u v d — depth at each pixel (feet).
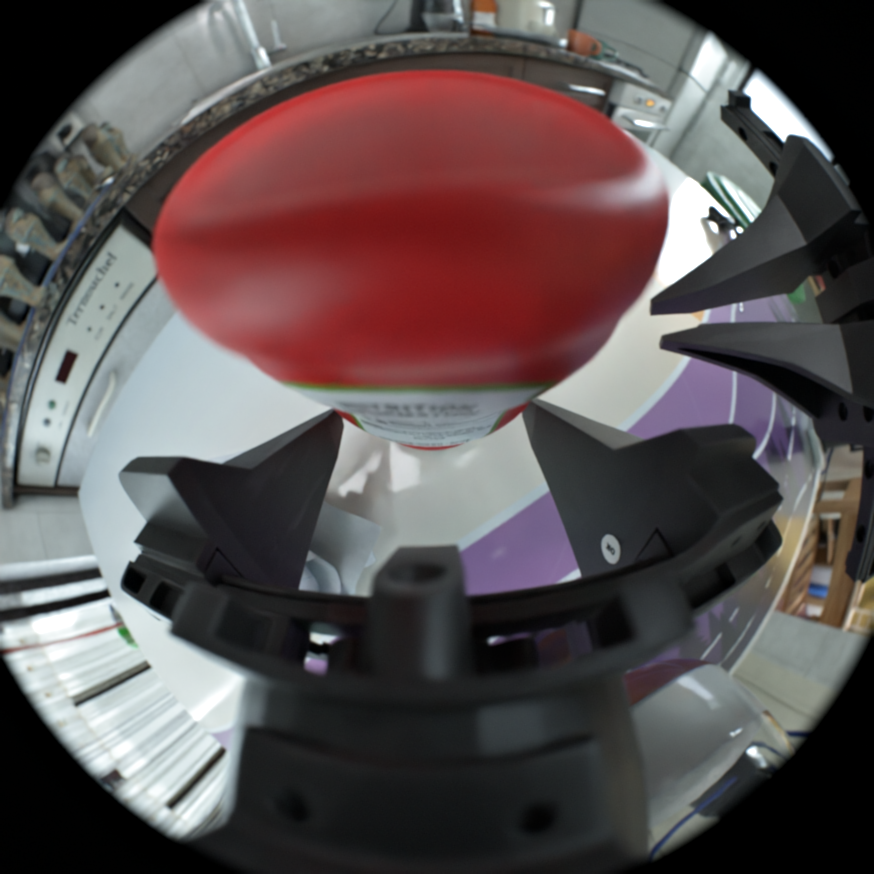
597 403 0.536
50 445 0.546
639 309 0.571
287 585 0.229
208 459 0.496
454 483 0.522
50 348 0.373
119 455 0.558
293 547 0.248
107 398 0.834
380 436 0.301
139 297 0.789
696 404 0.527
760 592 0.403
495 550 0.499
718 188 1.017
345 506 0.521
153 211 0.507
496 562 0.495
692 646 0.411
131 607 0.469
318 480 0.304
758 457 0.491
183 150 0.387
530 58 0.569
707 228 0.651
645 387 0.539
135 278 0.668
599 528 0.211
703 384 0.535
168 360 0.597
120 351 0.842
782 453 0.482
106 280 0.522
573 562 0.488
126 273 0.604
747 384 0.530
